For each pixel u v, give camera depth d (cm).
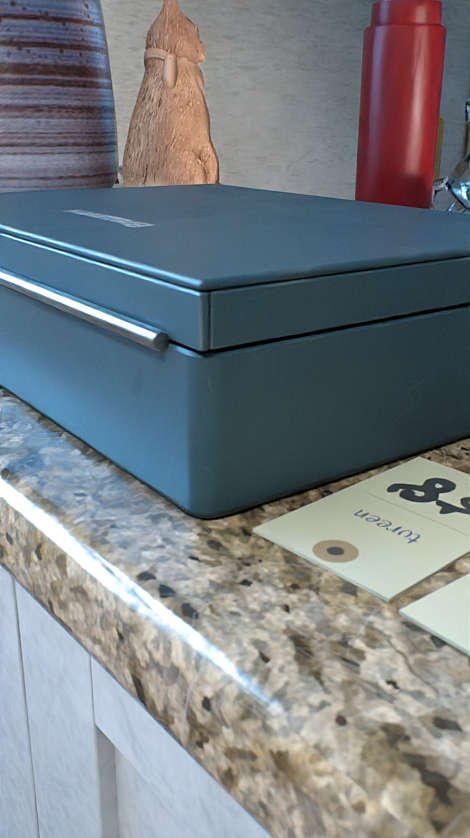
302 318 21.7
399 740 14.4
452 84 135.5
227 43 106.2
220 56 106.1
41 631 30.4
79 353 25.7
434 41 52.4
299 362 22.1
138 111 54.9
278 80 113.0
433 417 26.4
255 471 22.3
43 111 54.4
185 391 20.9
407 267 23.6
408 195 55.5
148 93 54.7
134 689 19.4
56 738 31.6
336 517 22.3
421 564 19.9
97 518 22.2
